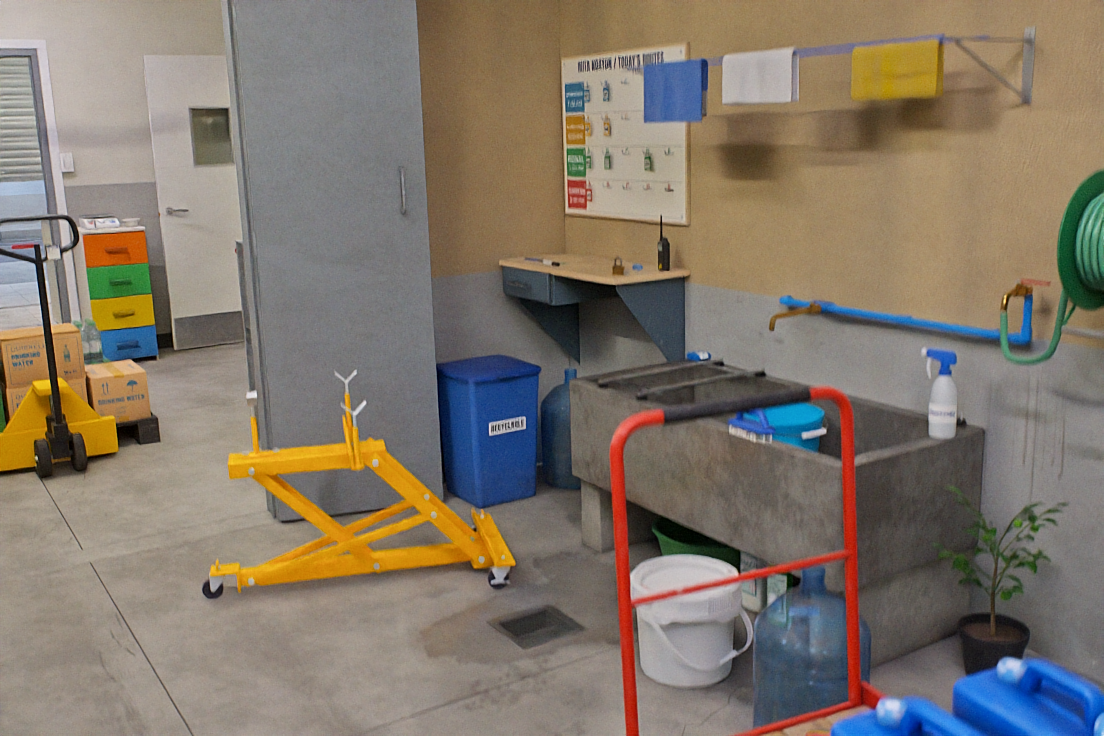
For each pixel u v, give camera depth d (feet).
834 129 11.344
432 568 12.599
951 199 10.253
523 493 14.822
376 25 13.305
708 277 13.368
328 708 9.608
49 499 15.460
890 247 10.942
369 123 13.507
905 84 9.785
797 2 11.524
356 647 10.728
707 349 13.579
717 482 10.648
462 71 14.644
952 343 10.472
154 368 24.030
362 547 12.357
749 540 10.364
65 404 16.849
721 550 11.715
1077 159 9.148
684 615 9.523
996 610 10.474
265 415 14.095
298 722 9.395
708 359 13.527
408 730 9.216
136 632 11.207
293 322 13.707
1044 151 9.390
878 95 10.020
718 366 12.946
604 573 12.305
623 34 14.118
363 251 13.792
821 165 11.565
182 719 9.515
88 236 23.652
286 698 9.801
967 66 9.910
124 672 10.373
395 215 13.823
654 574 10.264
